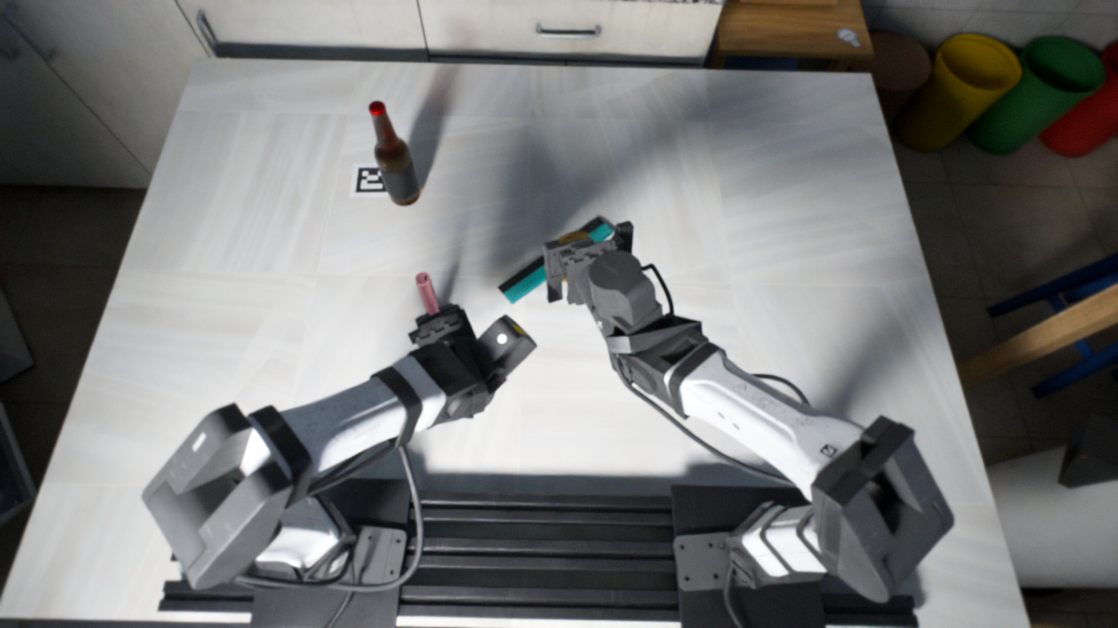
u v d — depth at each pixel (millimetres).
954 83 1900
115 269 1936
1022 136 2069
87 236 1987
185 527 473
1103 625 1536
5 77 1526
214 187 1158
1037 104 1943
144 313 1044
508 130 1226
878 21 1967
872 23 1975
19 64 1485
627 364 649
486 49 1396
